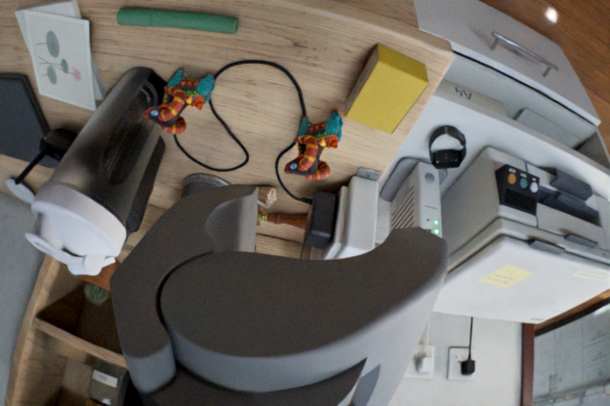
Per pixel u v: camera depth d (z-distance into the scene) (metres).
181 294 0.085
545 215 0.515
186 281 0.090
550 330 3.239
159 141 0.458
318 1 0.297
